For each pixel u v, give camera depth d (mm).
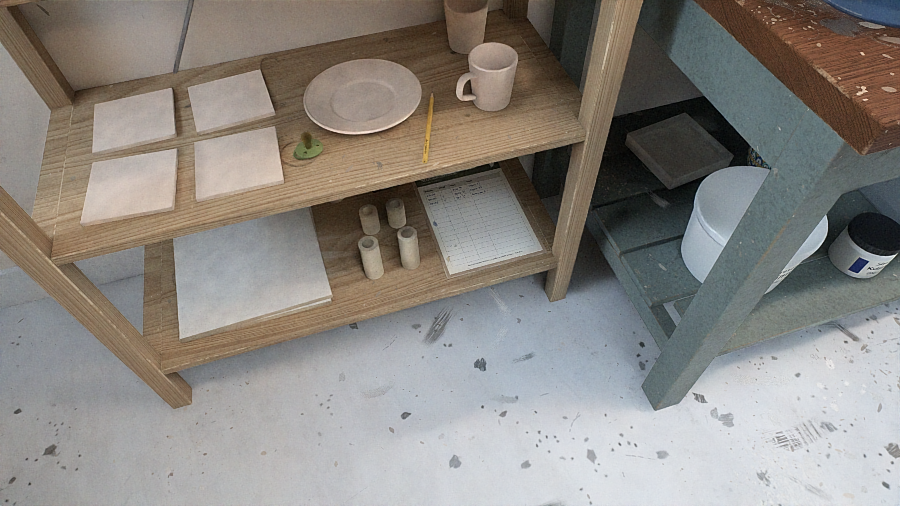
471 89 996
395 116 931
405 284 1186
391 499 1084
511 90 945
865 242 1059
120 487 1110
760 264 757
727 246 809
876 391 1189
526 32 1098
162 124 947
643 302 1131
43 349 1296
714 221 1025
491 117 950
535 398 1198
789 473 1095
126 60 1015
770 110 688
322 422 1178
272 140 917
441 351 1269
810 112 615
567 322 1305
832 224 1203
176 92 1011
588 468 1110
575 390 1206
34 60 926
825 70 554
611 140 1375
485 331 1296
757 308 1086
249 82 1010
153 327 1140
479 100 945
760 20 612
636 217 1228
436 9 1117
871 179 677
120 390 1232
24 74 939
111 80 1035
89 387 1238
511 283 1373
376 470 1117
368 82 1003
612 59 815
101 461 1141
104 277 1385
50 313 1354
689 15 786
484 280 1188
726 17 658
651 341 1271
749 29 629
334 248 1248
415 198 1331
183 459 1139
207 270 1191
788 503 1063
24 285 1329
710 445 1131
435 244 1243
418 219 1292
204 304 1140
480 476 1106
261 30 1046
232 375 1246
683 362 1009
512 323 1307
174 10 974
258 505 1084
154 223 828
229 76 1035
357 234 1270
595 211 1243
